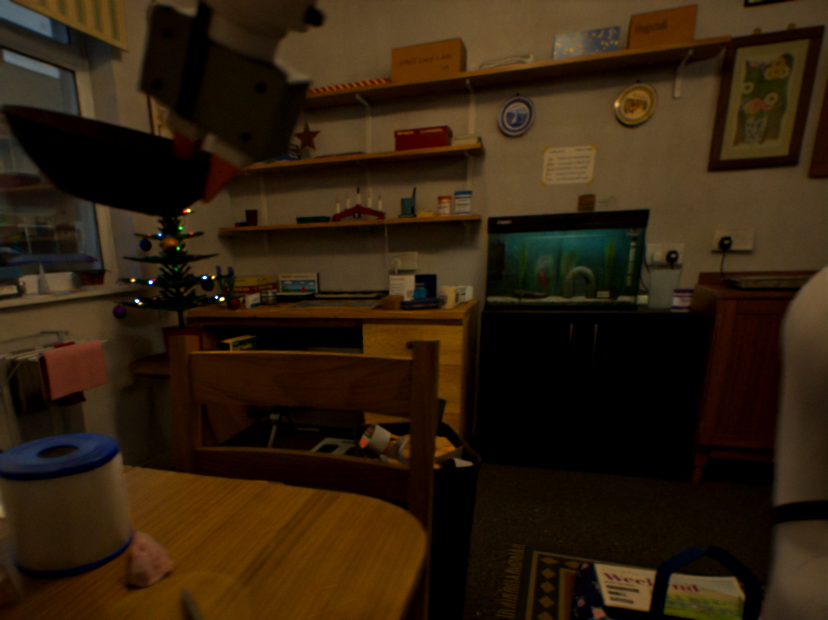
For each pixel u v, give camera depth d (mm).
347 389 752
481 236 2749
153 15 380
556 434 2503
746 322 2109
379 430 1558
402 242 2887
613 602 1198
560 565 1823
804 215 2303
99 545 518
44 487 481
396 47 2637
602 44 2214
